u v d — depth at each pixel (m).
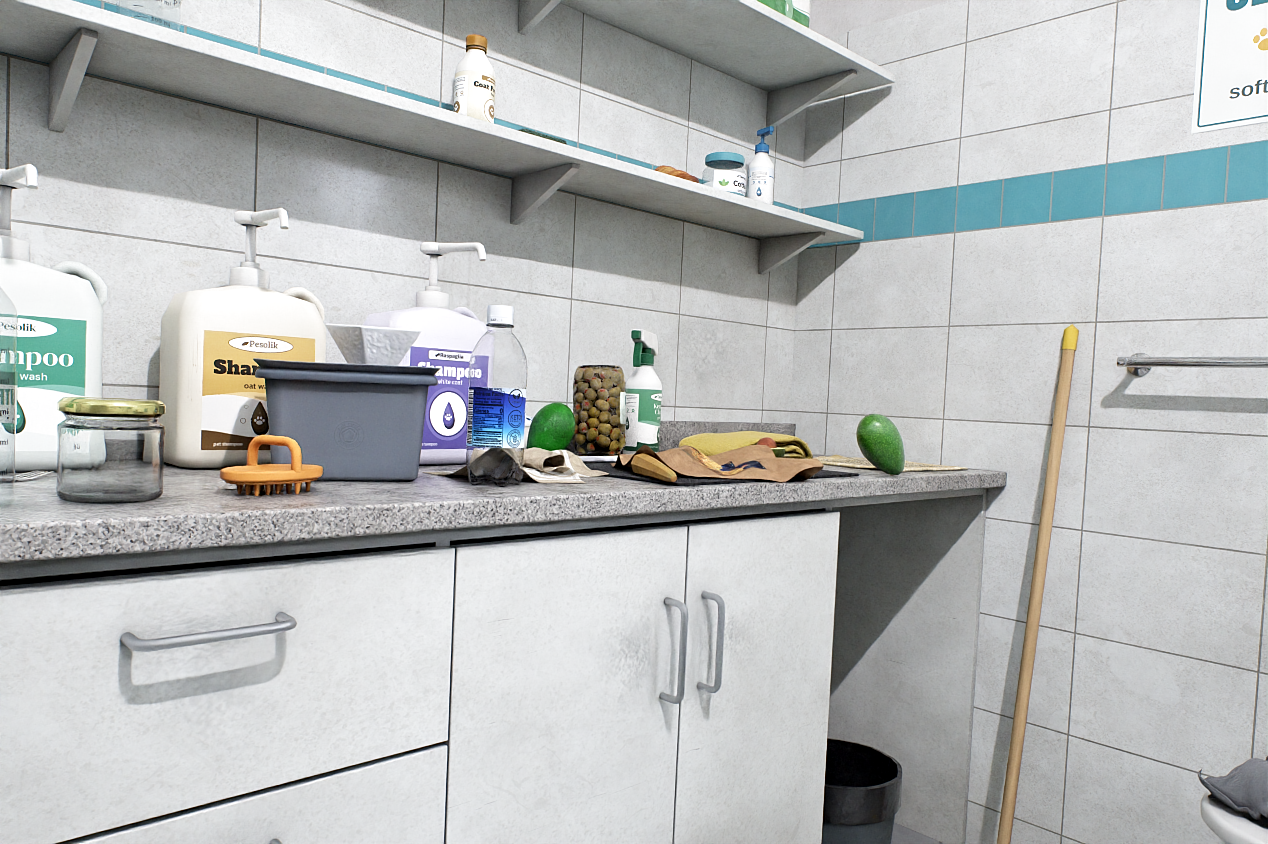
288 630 0.807
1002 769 1.841
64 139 1.150
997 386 1.852
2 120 1.105
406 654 0.931
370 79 1.428
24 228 1.127
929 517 1.937
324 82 1.175
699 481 1.242
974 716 1.885
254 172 1.314
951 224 1.927
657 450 1.703
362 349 1.124
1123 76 1.680
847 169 2.116
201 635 0.754
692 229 1.954
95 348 1.045
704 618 1.249
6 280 0.980
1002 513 1.844
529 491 1.054
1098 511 1.709
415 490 1.010
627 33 1.791
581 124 1.725
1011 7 1.834
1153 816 1.638
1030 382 1.803
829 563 1.451
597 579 1.107
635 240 1.841
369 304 1.450
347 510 0.853
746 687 1.323
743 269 2.079
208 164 1.270
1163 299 1.630
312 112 1.286
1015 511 1.824
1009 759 1.675
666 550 1.188
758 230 2.010
